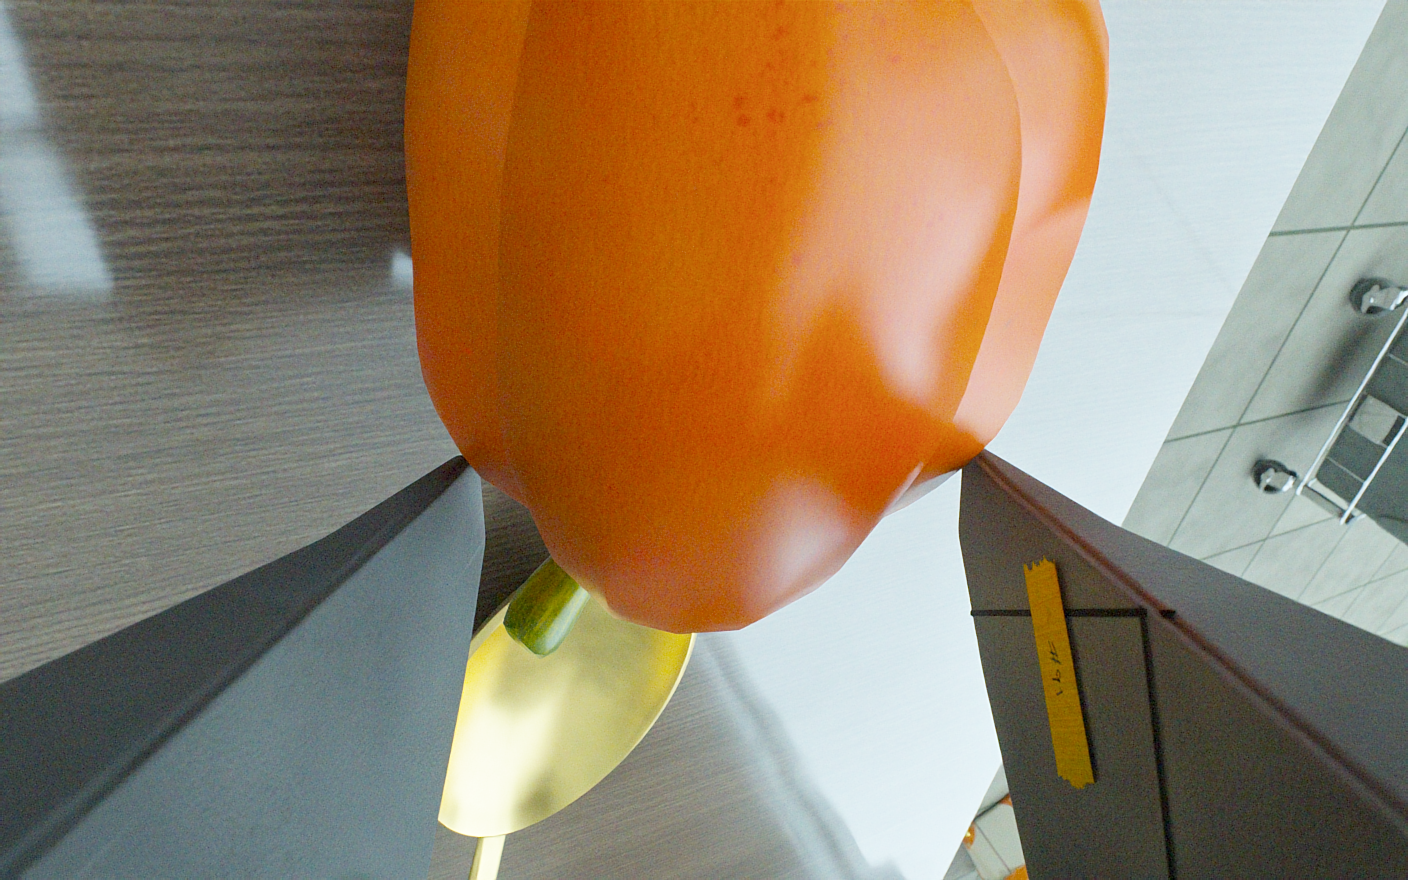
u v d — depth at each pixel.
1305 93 0.192
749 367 0.066
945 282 0.070
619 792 0.234
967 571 0.107
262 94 0.106
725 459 0.071
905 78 0.062
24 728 0.052
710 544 0.077
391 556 0.081
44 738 0.051
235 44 0.102
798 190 0.062
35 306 0.108
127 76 0.099
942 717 0.297
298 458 0.136
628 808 0.240
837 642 0.238
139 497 0.128
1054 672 0.081
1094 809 0.075
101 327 0.113
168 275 0.113
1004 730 0.095
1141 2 0.157
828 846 0.318
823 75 0.060
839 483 0.078
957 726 0.307
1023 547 0.089
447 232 0.078
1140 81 0.168
